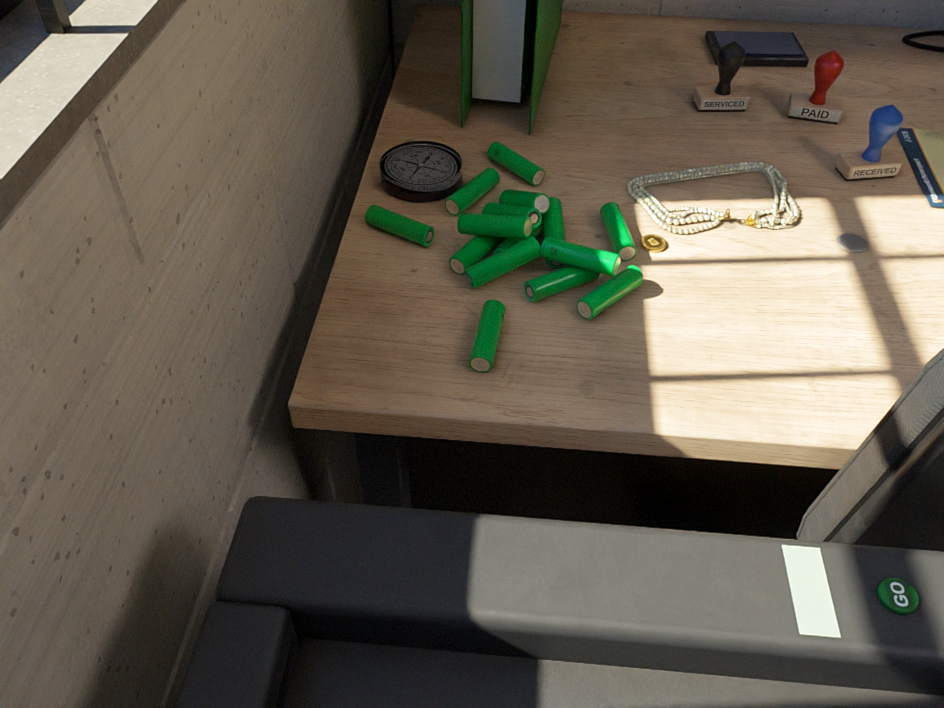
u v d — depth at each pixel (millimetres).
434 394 609
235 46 560
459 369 627
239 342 611
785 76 968
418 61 984
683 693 383
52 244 358
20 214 334
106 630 435
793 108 888
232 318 593
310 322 814
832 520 570
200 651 362
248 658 359
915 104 924
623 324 665
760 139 868
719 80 894
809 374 628
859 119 899
